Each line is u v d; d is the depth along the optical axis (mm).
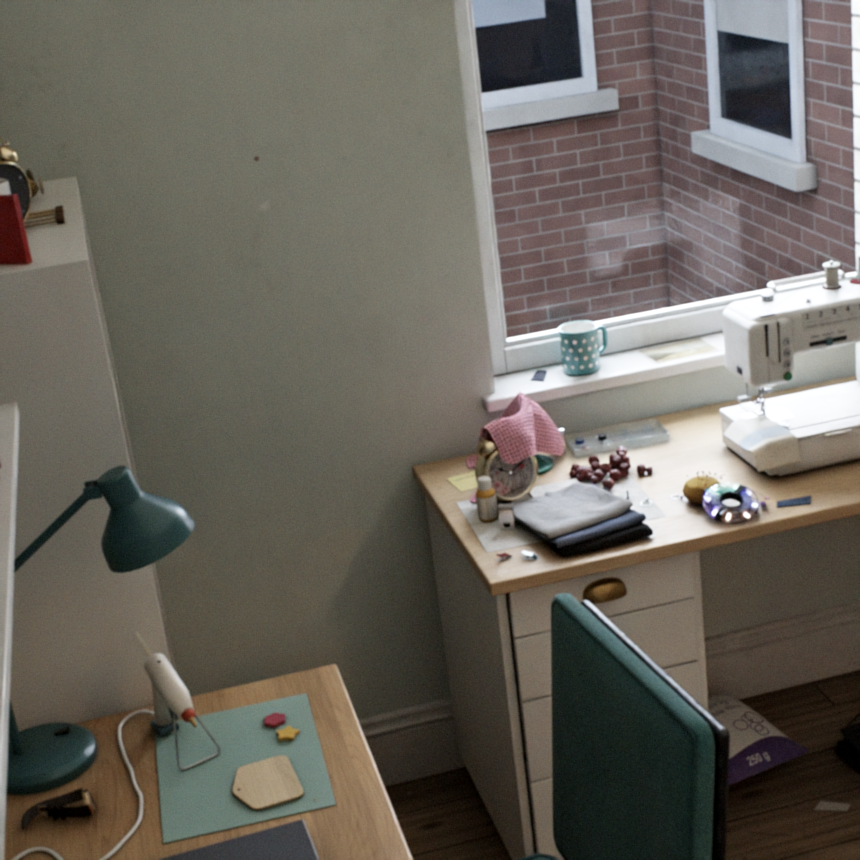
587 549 2580
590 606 2124
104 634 2262
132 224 2786
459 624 2984
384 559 3137
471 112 2978
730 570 3357
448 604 3061
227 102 2757
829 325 2777
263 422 2974
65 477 2169
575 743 2099
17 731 2139
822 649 3465
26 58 2647
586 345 3087
